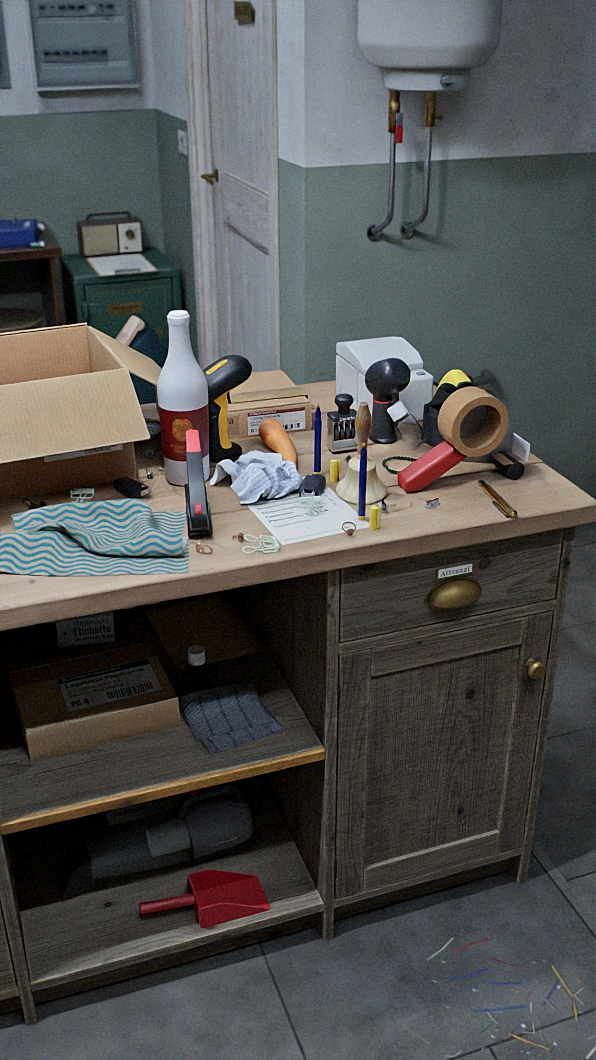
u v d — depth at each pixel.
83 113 4.090
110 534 1.544
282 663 1.878
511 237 2.948
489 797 1.905
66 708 1.712
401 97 2.664
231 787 1.937
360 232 2.790
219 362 1.731
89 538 1.484
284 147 2.781
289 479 1.682
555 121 2.837
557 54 2.754
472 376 3.109
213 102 3.559
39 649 1.974
